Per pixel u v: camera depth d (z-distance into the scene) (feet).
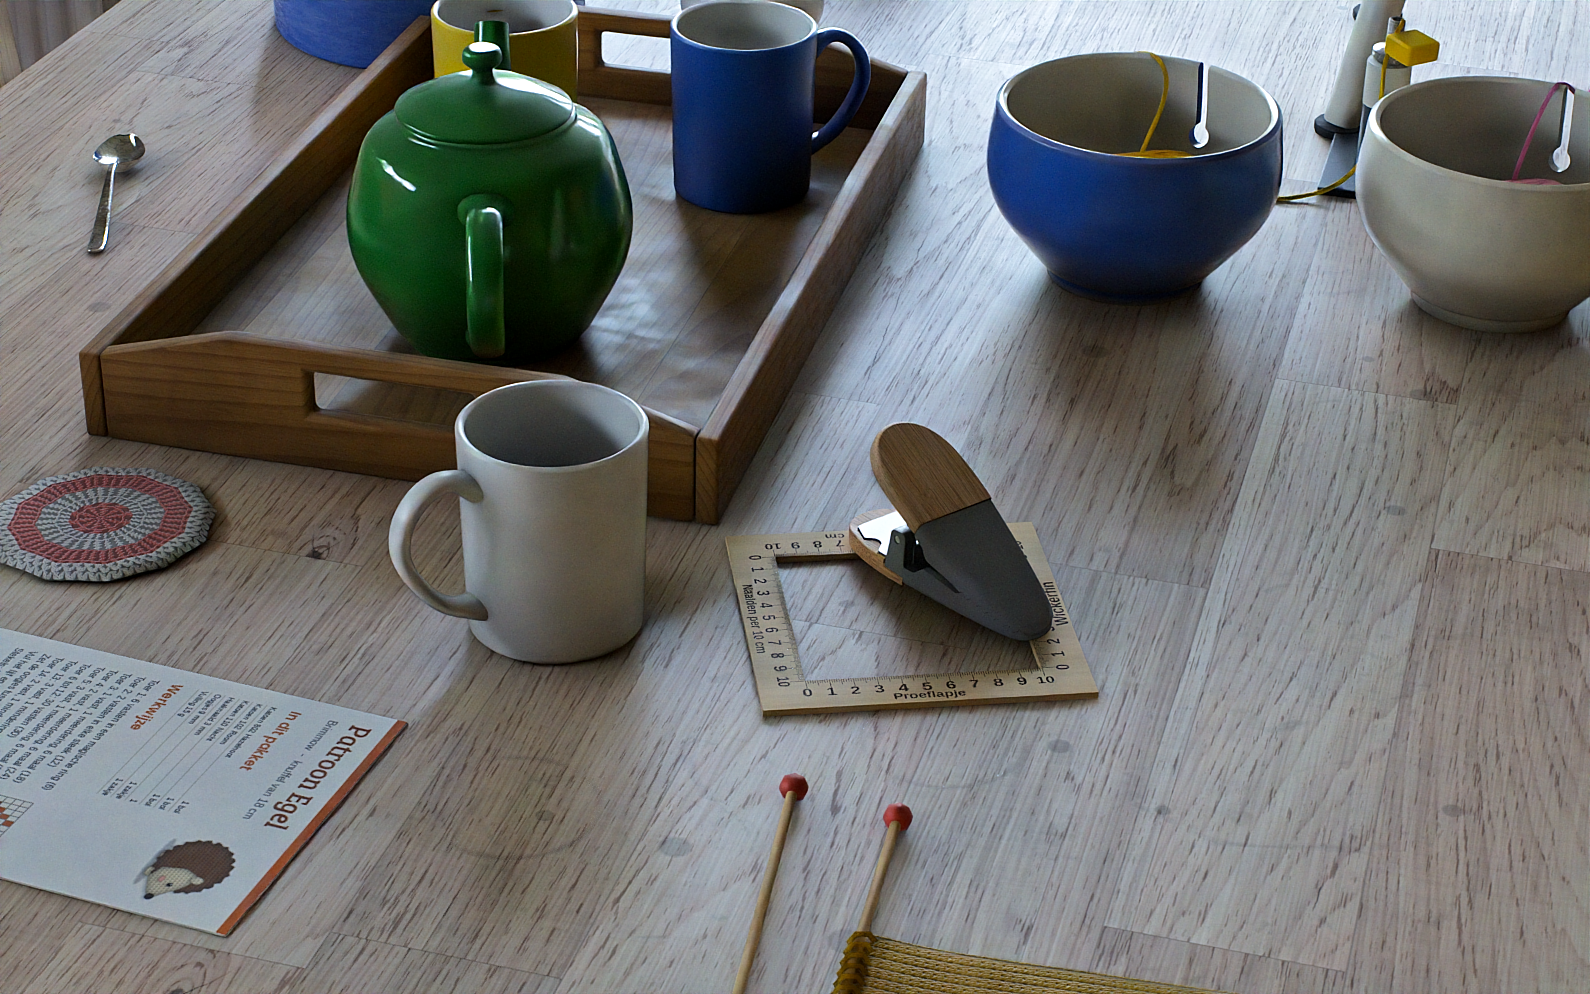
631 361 4.812
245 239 5.035
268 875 3.655
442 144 4.606
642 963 3.530
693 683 4.053
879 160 5.264
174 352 4.502
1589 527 4.473
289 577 4.268
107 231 5.244
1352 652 4.157
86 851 3.690
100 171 5.490
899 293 5.118
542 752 3.903
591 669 4.077
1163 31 6.232
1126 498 4.519
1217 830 3.786
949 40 6.160
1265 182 4.964
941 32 6.199
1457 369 4.916
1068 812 3.813
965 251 5.271
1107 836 3.770
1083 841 3.759
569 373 4.771
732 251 5.181
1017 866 3.711
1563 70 6.089
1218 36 6.213
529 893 3.642
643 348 4.852
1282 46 6.172
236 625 4.155
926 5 6.334
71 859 3.675
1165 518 4.469
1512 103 5.214
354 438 4.498
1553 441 4.706
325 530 4.385
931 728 3.971
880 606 4.235
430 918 3.595
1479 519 4.487
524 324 4.685
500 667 4.077
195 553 4.320
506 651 4.083
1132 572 4.331
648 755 3.902
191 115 5.728
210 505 4.418
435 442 4.466
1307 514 4.489
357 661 4.082
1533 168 5.251
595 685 4.043
